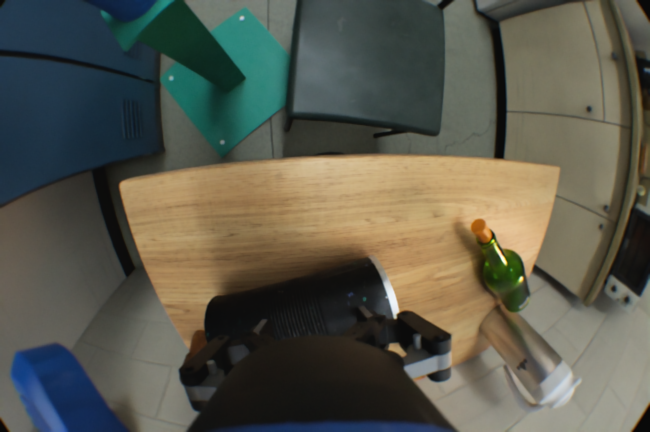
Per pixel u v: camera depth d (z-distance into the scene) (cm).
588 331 35.3
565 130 53.7
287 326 19.3
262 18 69.5
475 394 38.2
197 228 23.5
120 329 58.5
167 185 21.3
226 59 51.6
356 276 21.5
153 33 22.0
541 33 45.3
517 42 62.5
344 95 44.2
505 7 55.2
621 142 24.9
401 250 28.6
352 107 45.4
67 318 42.8
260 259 26.1
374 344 11.3
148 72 59.1
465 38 80.4
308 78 41.9
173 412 35.5
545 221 33.6
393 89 44.8
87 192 66.8
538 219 32.7
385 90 44.8
